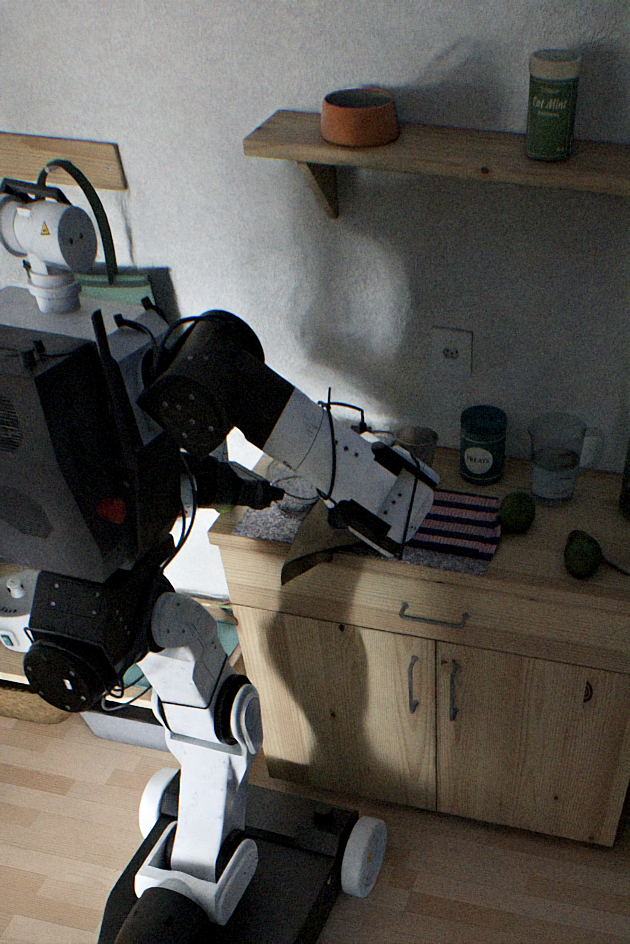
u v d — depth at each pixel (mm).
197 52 1580
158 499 1308
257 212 1755
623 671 1869
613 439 1928
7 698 2578
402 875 2347
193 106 1644
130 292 1867
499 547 1817
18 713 2627
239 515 1870
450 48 1492
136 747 2597
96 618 1346
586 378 1844
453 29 1472
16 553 1289
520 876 2349
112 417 1169
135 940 1801
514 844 2410
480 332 1826
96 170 1751
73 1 1567
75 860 2362
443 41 1487
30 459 1117
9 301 1188
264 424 1163
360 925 2257
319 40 1526
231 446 2166
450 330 1828
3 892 2302
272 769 2410
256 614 1996
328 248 1774
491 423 1850
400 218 1703
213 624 1619
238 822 2002
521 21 1444
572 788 2181
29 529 1233
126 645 1403
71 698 1382
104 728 2557
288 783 2525
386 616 1910
